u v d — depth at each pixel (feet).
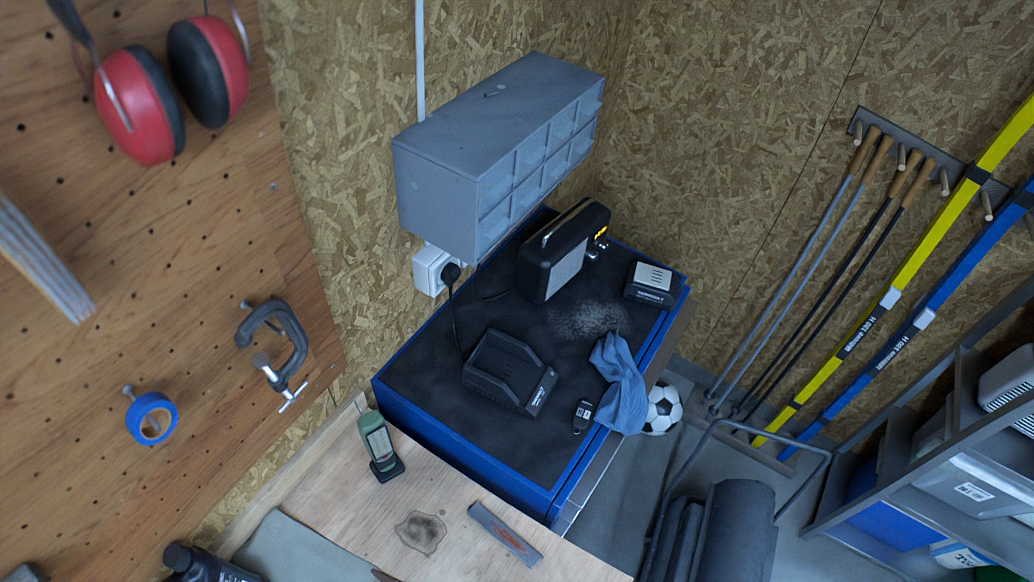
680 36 4.357
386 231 2.826
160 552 2.024
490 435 3.291
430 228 2.759
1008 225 3.304
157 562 2.027
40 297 1.141
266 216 1.870
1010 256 3.653
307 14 1.644
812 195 4.594
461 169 2.349
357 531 2.948
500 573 2.882
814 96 3.992
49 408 1.283
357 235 2.610
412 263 3.236
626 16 4.260
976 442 3.504
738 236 5.398
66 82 0.981
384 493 3.129
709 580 4.224
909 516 4.862
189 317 1.723
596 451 3.377
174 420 1.618
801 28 3.680
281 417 2.559
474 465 3.403
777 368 6.227
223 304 1.863
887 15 3.198
